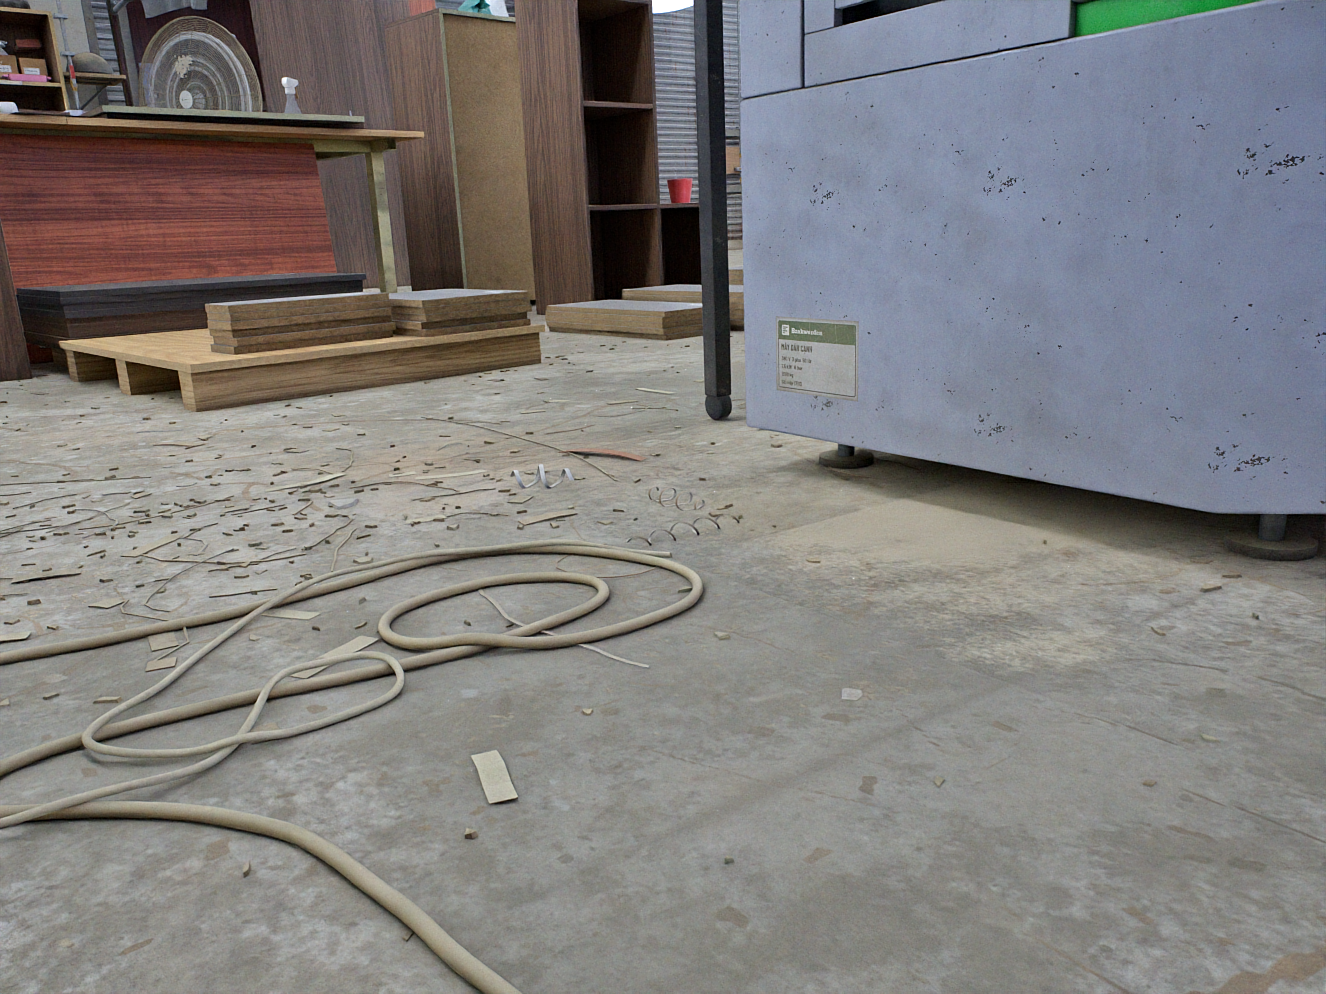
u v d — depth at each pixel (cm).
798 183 133.9
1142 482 104.0
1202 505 99.6
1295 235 91.9
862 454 152.2
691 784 66.8
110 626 99.3
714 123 176.1
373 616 98.8
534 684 82.5
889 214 123.1
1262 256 92.8
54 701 83.4
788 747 71.0
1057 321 108.2
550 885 57.2
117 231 343.8
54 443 193.7
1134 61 97.4
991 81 109.4
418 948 52.7
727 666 84.3
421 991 49.7
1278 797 63.0
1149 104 97.0
